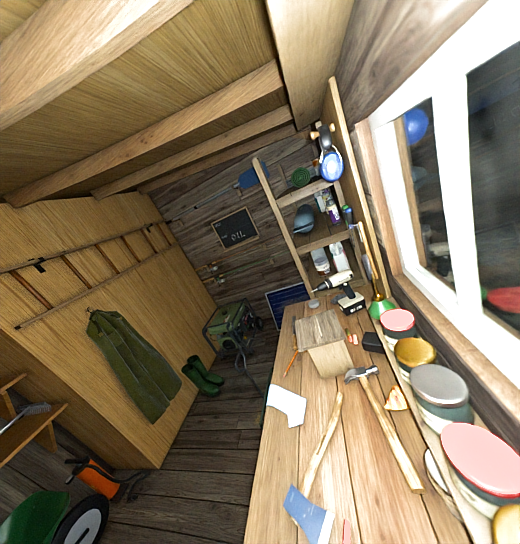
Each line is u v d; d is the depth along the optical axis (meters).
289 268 2.692
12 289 1.362
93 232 1.900
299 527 0.533
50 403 1.641
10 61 0.505
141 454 1.732
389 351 0.606
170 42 0.611
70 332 1.536
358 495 0.534
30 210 1.566
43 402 1.494
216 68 0.779
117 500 1.727
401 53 0.266
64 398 1.554
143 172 1.790
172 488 1.619
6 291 1.339
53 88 0.524
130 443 1.680
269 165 2.211
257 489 0.630
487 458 0.305
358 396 0.728
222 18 0.592
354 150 0.627
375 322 0.724
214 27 0.610
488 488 0.285
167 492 1.612
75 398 1.518
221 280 2.901
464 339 0.435
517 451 0.343
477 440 0.322
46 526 1.345
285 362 1.015
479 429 0.330
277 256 2.655
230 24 0.618
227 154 2.127
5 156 0.971
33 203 1.595
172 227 2.802
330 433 0.654
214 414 2.028
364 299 1.167
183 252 2.925
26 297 1.402
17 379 1.405
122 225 2.186
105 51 0.464
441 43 0.247
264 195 2.354
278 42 0.337
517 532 0.240
